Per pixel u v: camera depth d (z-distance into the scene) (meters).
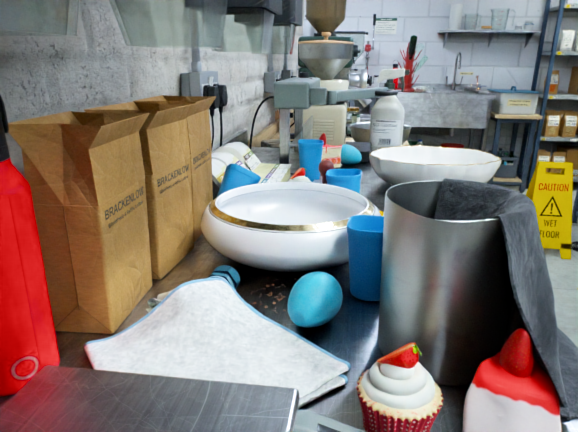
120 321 0.551
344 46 1.708
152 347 0.493
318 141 1.228
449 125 4.393
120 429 0.301
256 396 0.332
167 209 0.668
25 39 0.585
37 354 0.442
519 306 0.369
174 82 1.064
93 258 0.505
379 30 4.760
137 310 0.587
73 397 0.329
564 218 3.007
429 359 0.448
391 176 1.105
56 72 0.649
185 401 0.326
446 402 0.435
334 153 1.351
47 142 0.479
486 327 0.436
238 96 1.617
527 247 0.405
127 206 0.555
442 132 4.998
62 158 0.484
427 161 1.314
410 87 4.583
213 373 0.456
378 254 0.582
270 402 0.326
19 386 0.437
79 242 0.500
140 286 0.606
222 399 0.329
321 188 0.833
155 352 0.487
